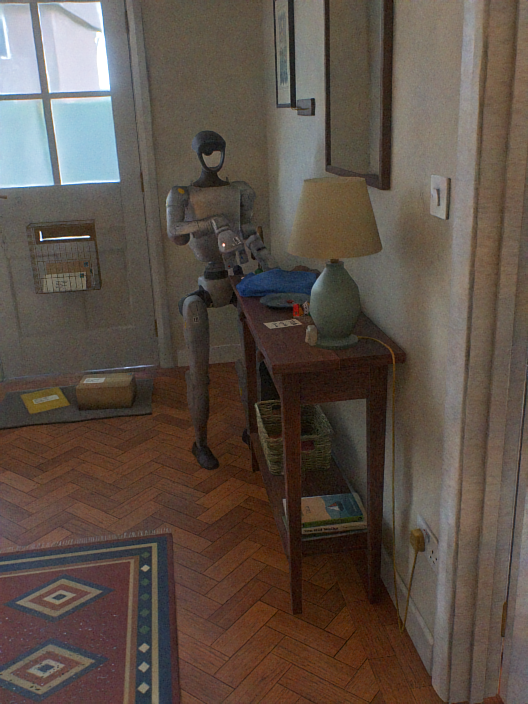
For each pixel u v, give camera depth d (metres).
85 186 3.641
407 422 1.823
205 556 2.301
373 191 1.938
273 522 2.471
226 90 3.594
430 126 1.498
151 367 4.004
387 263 1.871
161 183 3.692
